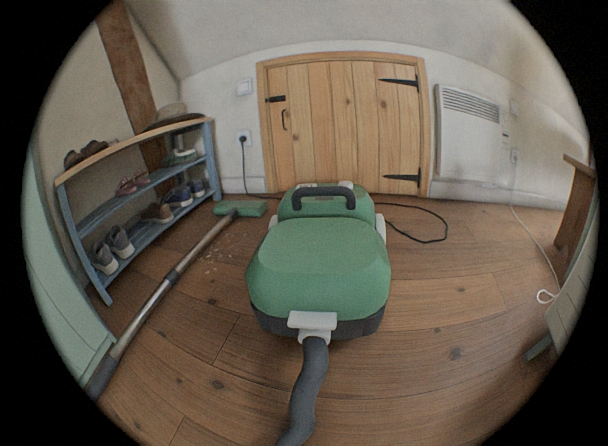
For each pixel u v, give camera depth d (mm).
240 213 916
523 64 308
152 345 309
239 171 1145
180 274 555
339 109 899
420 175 937
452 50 568
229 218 856
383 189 1016
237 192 1192
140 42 472
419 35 575
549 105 358
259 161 1095
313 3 528
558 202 589
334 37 721
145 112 762
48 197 202
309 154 1024
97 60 250
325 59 796
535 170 650
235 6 511
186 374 268
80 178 409
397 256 610
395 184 991
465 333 306
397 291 485
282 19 627
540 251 403
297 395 208
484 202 872
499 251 513
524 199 755
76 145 342
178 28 544
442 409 154
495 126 633
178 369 273
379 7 490
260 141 1046
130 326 306
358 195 524
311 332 296
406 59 694
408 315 409
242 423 186
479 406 107
